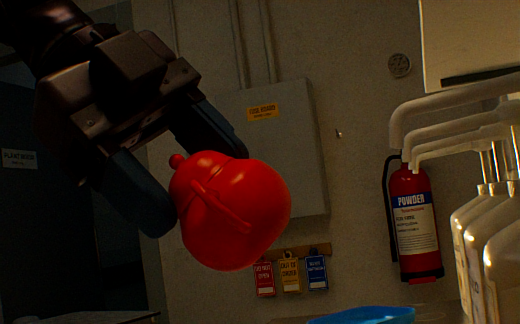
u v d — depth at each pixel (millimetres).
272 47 2219
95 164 341
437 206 2057
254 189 323
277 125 2124
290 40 2236
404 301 2076
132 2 2441
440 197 2055
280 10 2252
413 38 2103
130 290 4171
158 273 2348
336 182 2165
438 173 2060
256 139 2145
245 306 2245
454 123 683
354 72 2161
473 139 895
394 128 480
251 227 318
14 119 3061
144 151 2386
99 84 344
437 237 1938
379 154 2123
